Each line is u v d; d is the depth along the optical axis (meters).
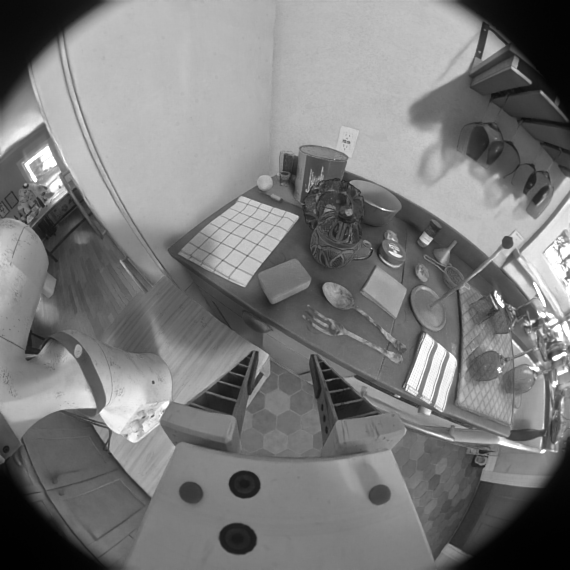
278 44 0.256
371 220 0.478
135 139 0.221
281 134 0.585
